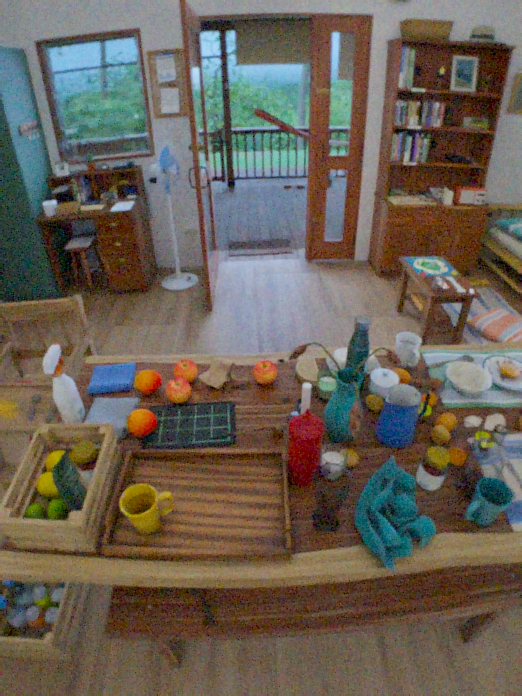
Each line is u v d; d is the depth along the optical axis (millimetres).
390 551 824
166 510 901
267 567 822
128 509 875
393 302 3198
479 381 1240
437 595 1003
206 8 2619
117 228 3090
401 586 1034
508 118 3066
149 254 3564
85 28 2655
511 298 3224
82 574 809
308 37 5077
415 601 996
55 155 3209
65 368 1455
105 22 2640
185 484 996
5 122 2558
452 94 2960
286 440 1116
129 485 994
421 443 1082
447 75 2875
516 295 3266
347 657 1241
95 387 1297
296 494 972
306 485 987
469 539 839
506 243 3269
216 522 907
